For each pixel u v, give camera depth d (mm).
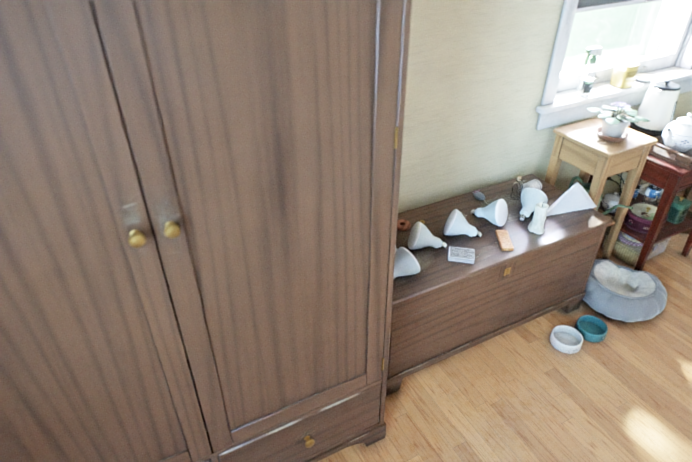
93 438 1142
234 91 884
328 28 906
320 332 1320
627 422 1790
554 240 1877
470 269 1739
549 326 2176
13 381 973
